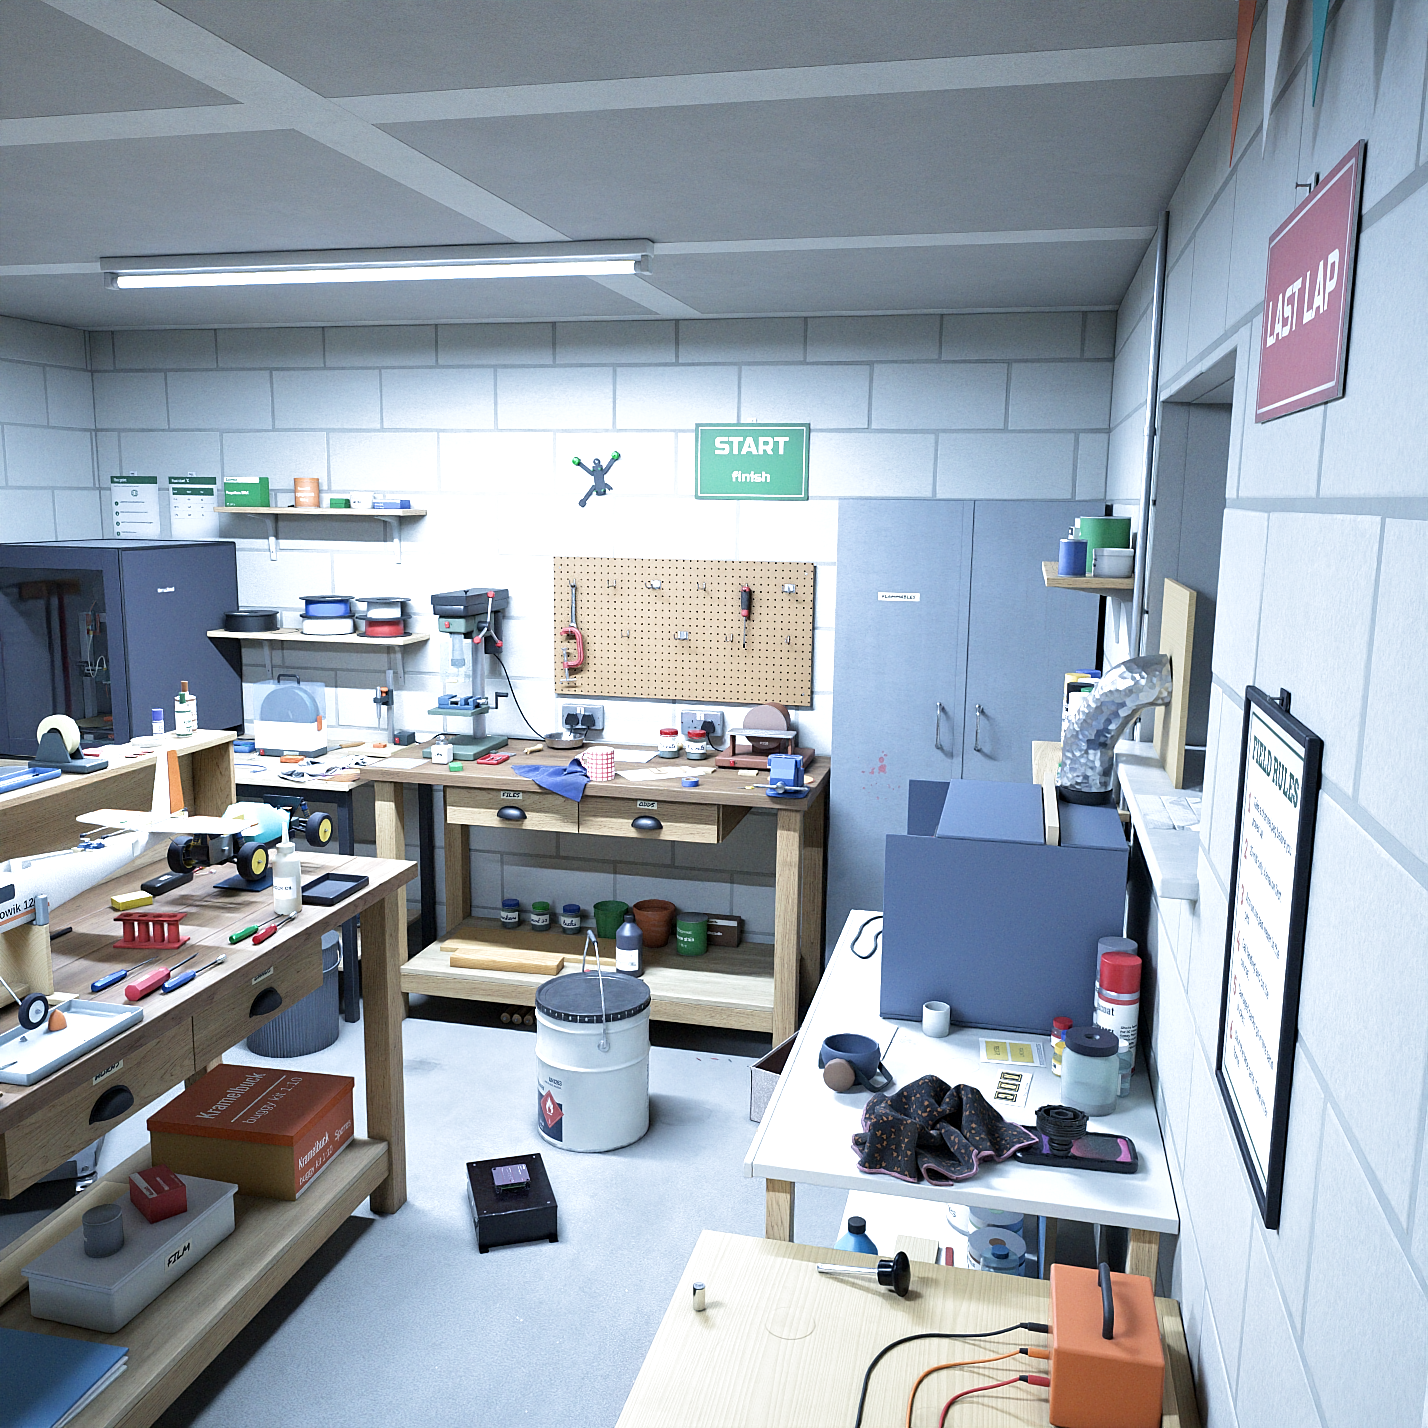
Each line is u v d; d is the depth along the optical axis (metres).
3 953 2.293
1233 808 1.485
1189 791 2.251
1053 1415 1.459
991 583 3.927
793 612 4.469
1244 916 1.344
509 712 4.806
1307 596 1.157
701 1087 3.972
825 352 4.326
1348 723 0.995
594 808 4.126
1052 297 3.846
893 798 4.105
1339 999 0.977
